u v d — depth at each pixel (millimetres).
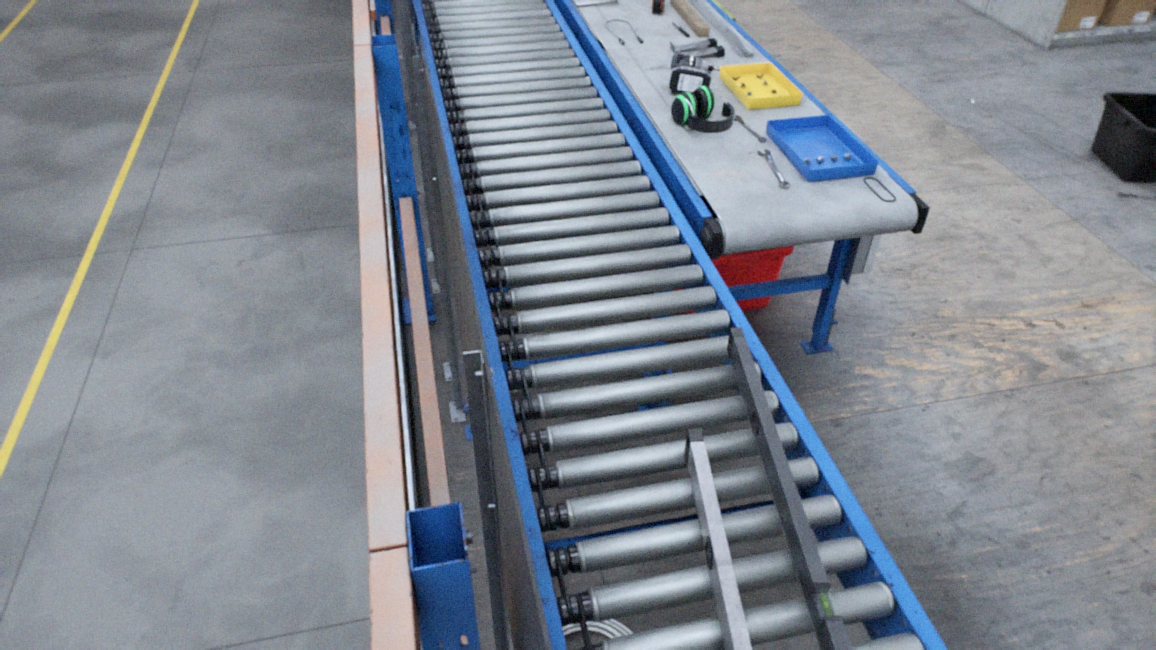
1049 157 3862
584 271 1857
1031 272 3129
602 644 1141
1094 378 2668
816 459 1413
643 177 2161
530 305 1774
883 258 3193
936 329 2856
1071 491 2302
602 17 3106
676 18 3106
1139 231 3364
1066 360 2735
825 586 1145
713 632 1152
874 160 2164
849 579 1344
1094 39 4994
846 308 2943
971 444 2437
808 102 2526
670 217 2037
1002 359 2736
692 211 2152
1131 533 2193
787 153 2231
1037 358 2742
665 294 1763
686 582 1214
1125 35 5028
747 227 1986
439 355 2723
